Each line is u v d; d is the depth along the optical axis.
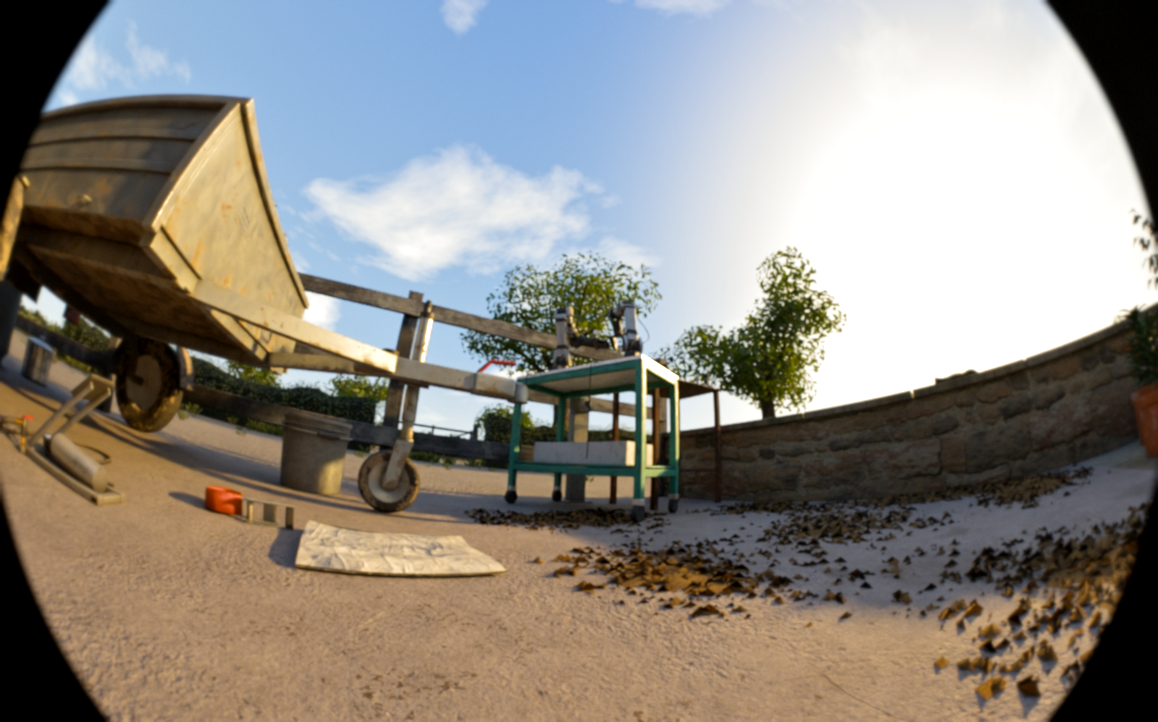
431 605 0.344
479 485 2.719
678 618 0.352
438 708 0.155
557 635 0.310
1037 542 0.148
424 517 0.940
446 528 0.834
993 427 0.730
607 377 1.669
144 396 0.755
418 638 0.256
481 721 0.150
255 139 0.444
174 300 0.542
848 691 0.132
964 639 0.106
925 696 0.077
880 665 0.145
